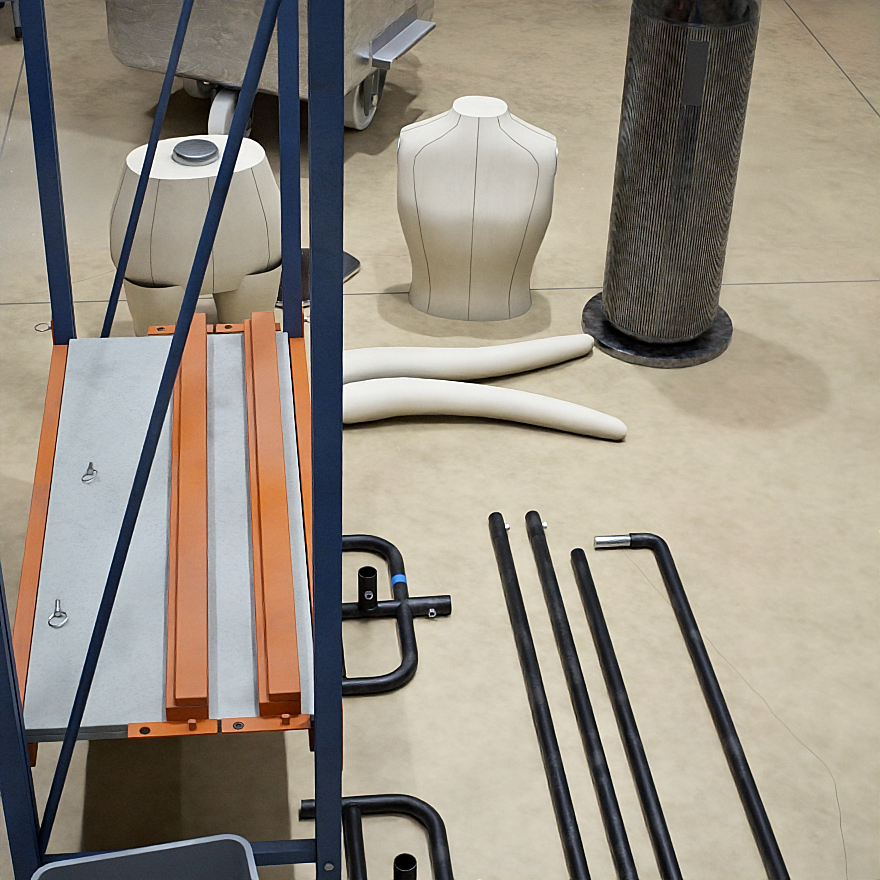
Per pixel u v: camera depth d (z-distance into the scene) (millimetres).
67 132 4211
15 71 4529
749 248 3815
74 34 4767
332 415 1700
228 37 3901
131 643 2094
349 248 3747
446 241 3366
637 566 2837
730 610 2750
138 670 2054
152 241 3159
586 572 2780
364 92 4183
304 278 3593
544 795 2394
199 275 1613
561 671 2613
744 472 3078
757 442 3161
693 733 2509
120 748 2442
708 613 2742
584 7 5092
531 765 2443
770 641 2689
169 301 3229
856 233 3898
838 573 2840
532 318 3517
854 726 2533
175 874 1924
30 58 2426
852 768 2459
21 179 3981
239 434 2484
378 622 2695
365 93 4183
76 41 4723
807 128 4392
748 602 2768
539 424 3157
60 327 2684
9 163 4052
